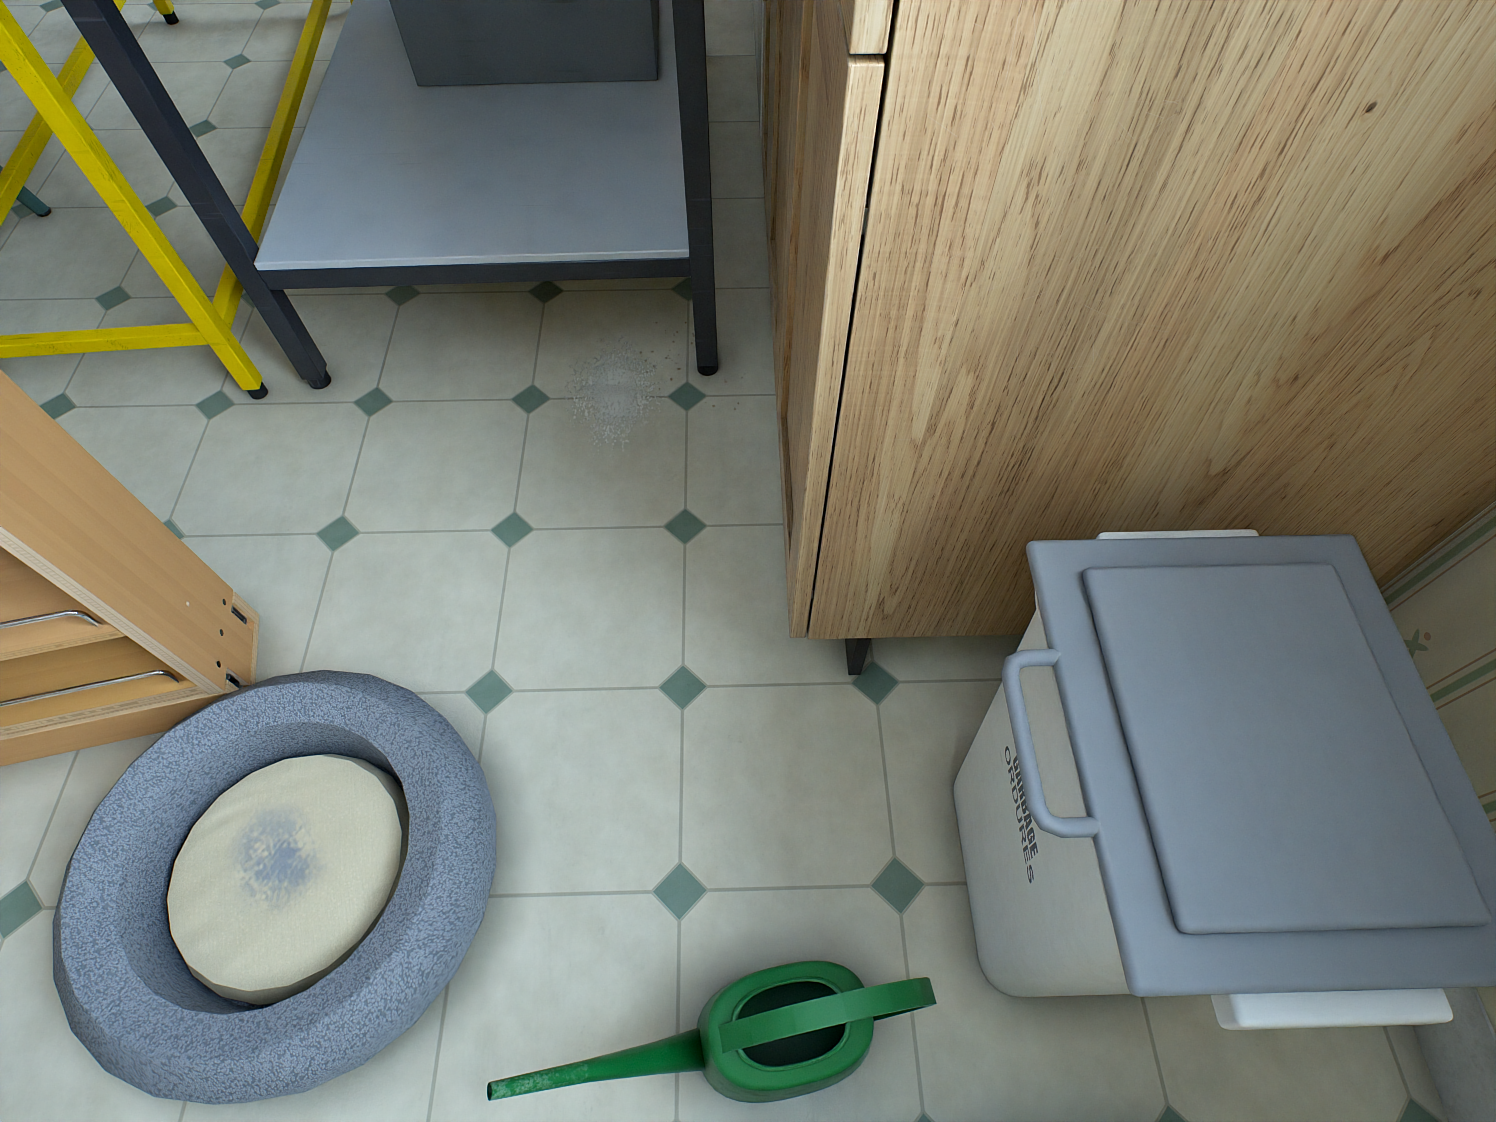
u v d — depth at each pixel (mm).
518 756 963
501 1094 638
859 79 408
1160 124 430
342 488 1158
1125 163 448
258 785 881
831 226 479
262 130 1587
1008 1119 785
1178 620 558
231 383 1257
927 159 443
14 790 942
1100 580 573
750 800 938
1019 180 455
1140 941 466
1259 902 467
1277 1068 807
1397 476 697
